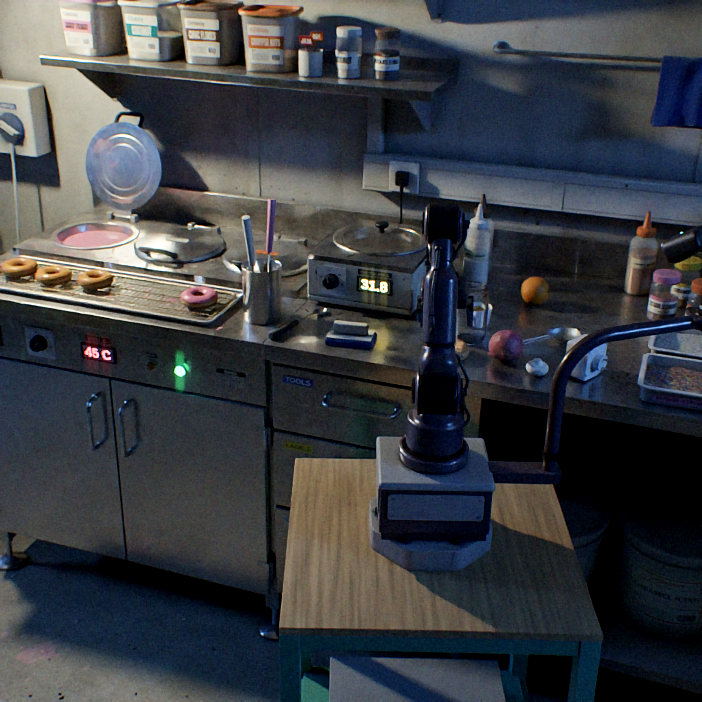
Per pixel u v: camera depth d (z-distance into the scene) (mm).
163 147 3060
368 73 2648
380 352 2304
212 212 3072
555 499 2100
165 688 2605
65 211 3281
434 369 1801
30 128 3095
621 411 2097
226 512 2631
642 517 2509
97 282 2571
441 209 1788
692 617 2453
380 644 1757
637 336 1806
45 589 2947
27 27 3055
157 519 2726
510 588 1843
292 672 1783
